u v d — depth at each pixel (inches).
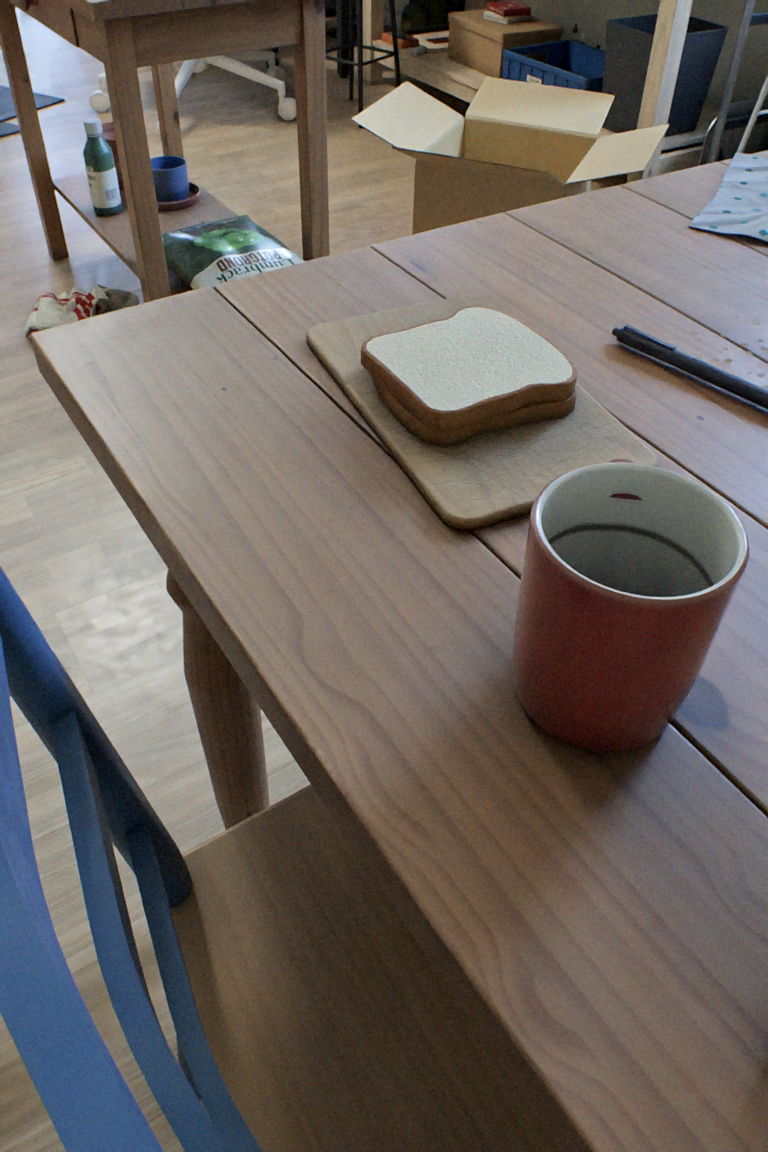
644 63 98.68
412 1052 21.87
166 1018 39.41
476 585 17.66
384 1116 20.81
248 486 19.78
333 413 21.89
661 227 30.51
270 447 20.83
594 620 12.61
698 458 20.85
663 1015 11.79
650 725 14.25
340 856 25.70
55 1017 8.43
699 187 33.37
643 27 103.97
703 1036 11.60
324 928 24.15
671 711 14.25
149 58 58.19
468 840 13.65
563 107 97.35
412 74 132.39
